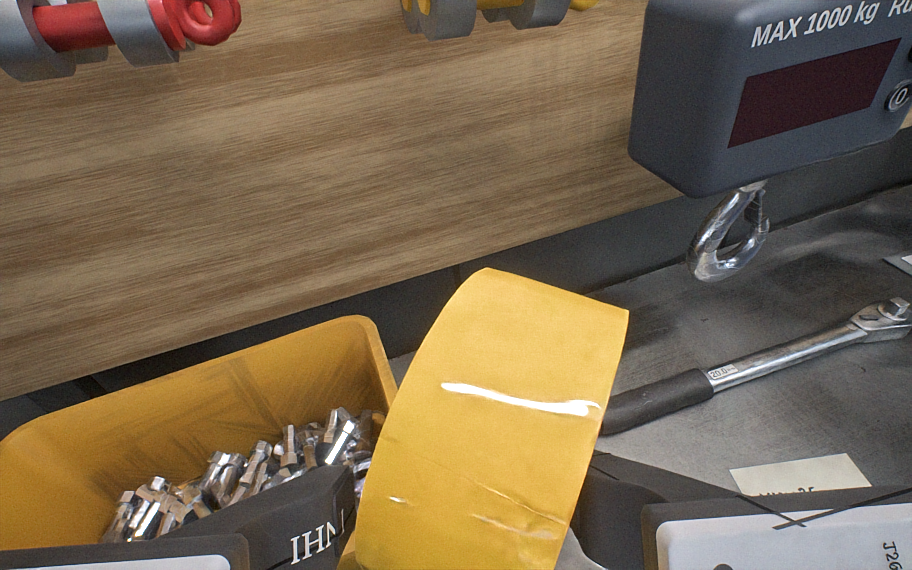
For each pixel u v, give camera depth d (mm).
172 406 408
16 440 365
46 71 189
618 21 374
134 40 189
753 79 284
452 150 393
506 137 403
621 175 472
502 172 423
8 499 346
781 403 471
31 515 359
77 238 337
